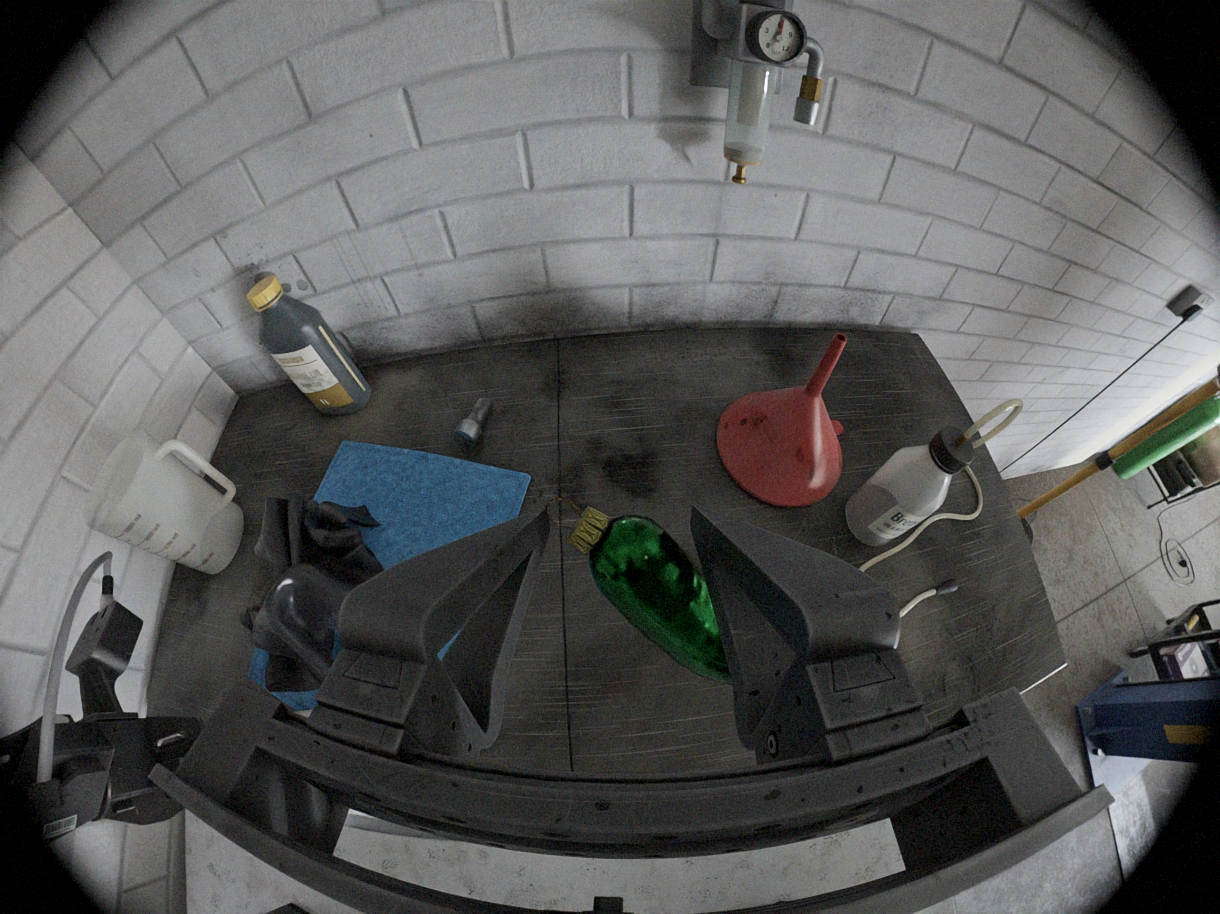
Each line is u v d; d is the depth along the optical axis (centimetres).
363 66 22.1
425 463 45.9
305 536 38.8
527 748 30.1
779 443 38.7
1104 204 25.8
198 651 33.0
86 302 24.6
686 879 26.0
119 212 23.2
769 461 39.7
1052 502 122.5
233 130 22.5
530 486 44.1
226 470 48.1
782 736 5.9
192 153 22.4
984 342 57.7
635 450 45.9
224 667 32.3
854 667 5.2
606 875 26.9
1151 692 51.8
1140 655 69.3
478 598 8.0
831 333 55.5
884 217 38.9
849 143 31.1
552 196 38.6
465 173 34.8
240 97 20.0
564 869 27.3
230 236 33.0
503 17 20.9
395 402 52.1
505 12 20.5
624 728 30.8
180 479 31.8
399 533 41.2
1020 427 89.8
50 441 21.3
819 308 53.9
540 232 42.6
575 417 48.7
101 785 6.5
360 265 42.4
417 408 51.2
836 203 38.3
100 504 25.7
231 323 44.5
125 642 12.3
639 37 23.5
